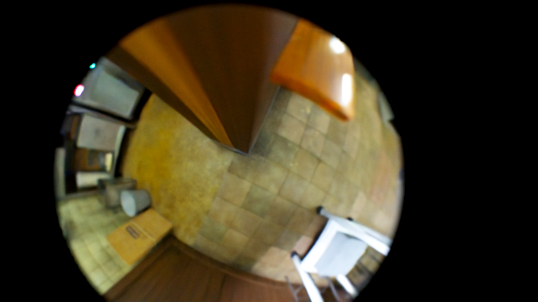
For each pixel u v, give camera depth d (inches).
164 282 17.09
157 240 25.63
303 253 27.54
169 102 9.26
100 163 25.79
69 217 11.00
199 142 30.21
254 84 3.55
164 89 6.37
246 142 14.30
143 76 4.64
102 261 11.36
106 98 16.86
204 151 30.15
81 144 15.46
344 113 3.15
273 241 28.88
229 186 29.76
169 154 31.98
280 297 21.75
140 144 33.94
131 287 11.28
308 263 19.31
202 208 31.41
